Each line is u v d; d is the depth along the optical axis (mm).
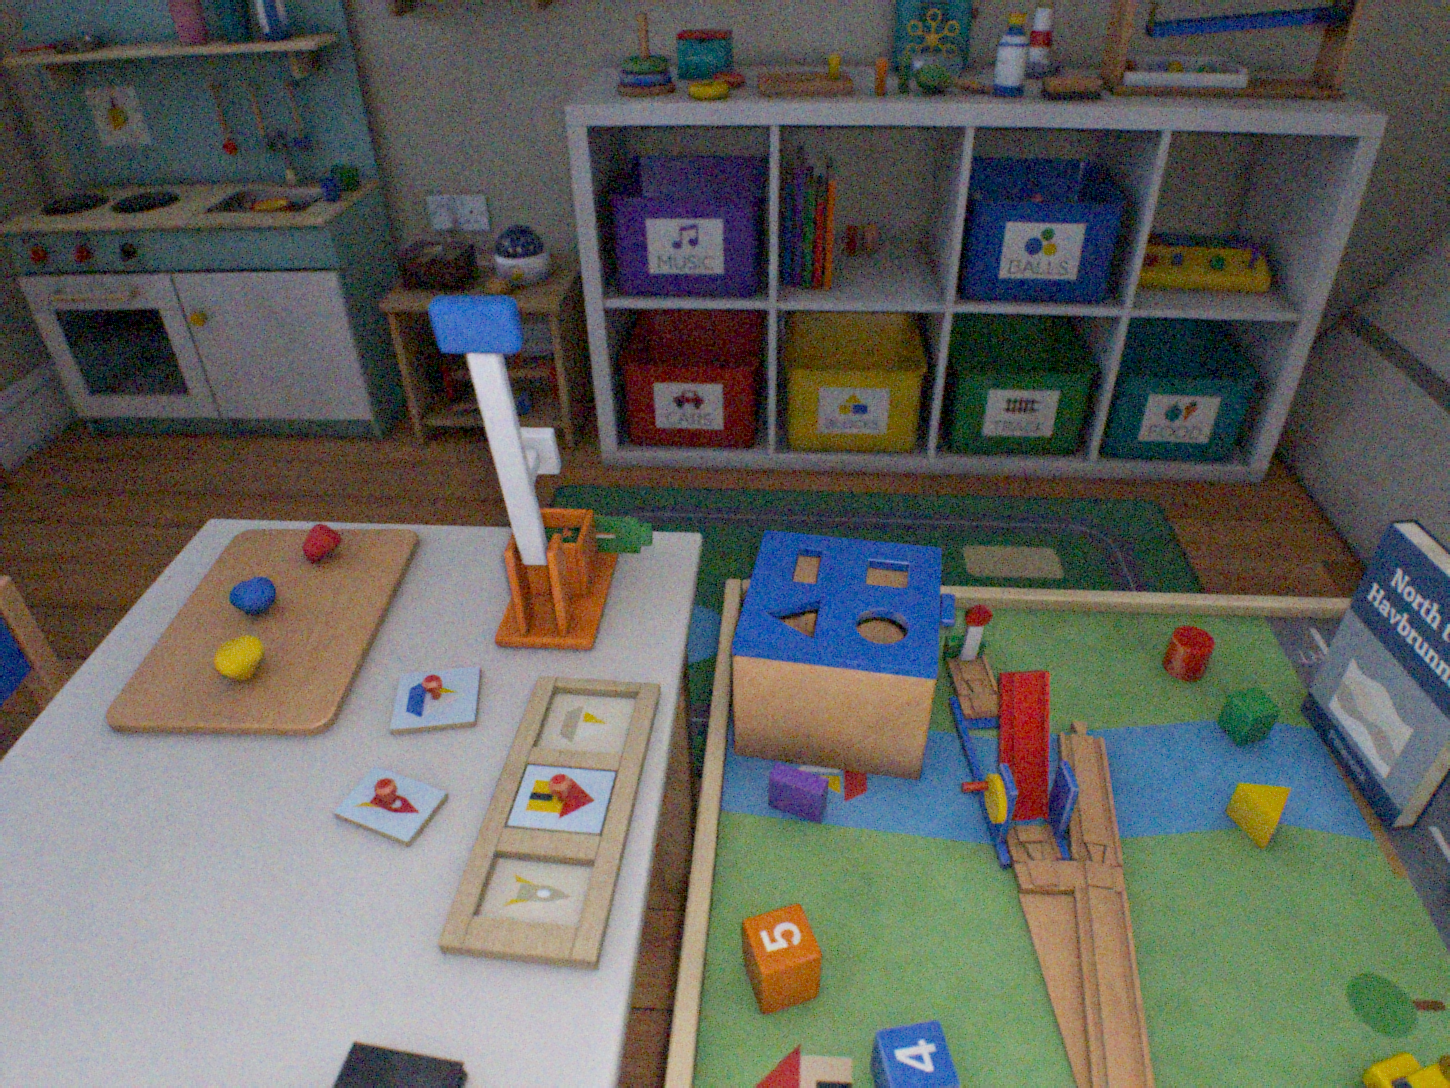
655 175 2090
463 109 2105
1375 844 771
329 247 1982
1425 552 733
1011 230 1793
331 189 2015
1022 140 2054
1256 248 1875
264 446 2258
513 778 710
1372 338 1953
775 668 795
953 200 1795
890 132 2067
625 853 668
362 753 747
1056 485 2050
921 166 2105
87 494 2100
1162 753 859
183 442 2285
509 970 597
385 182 2216
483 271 2167
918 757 823
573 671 820
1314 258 1772
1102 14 1894
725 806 823
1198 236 1979
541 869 654
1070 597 1019
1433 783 748
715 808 802
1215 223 2123
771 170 1739
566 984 589
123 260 1997
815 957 645
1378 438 1856
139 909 633
